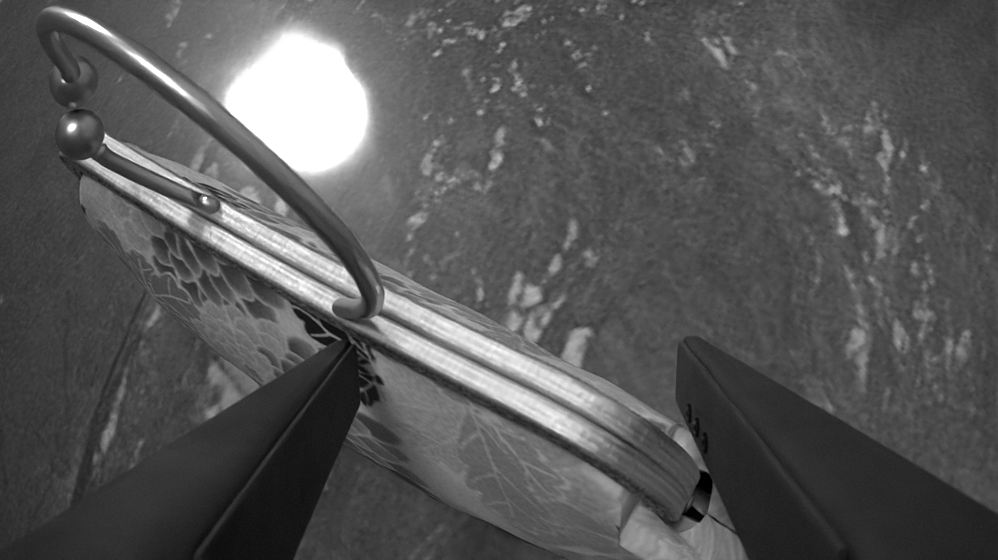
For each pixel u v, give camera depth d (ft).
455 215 1.105
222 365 1.068
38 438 1.071
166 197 0.596
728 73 1.131
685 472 0.485
